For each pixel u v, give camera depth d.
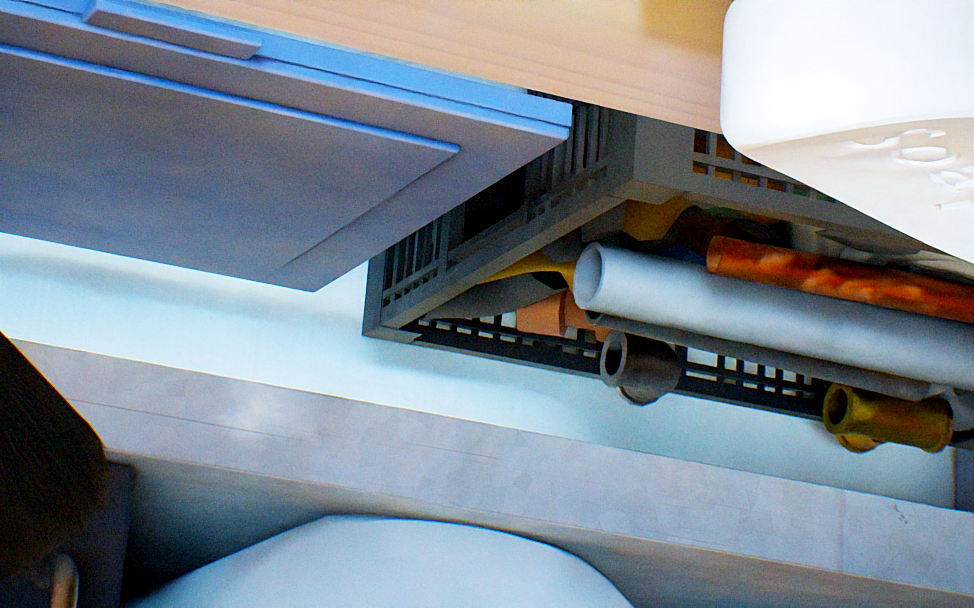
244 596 0.970
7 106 1.096
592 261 1.215
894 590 1.078
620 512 1.016
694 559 1.050
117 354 1.366
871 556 1.058
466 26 0.440
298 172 1.150
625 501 1.018
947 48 0.378
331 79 1.052
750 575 1.073
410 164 1.128
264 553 0.985
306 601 0.977
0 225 1.276
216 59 1.035
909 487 1.550
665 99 0.466
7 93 1.081
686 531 1.026
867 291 1.194
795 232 1.198
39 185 1.198
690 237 1.232
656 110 0.472
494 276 1.306
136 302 1.378
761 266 1.177
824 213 1.126
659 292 1.199
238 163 1.145
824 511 1.055
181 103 1.076
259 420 0.963
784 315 1.225
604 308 1.197
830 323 1.235
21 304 1.351
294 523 1.044
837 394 1.407
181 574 1.182
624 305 1.196
